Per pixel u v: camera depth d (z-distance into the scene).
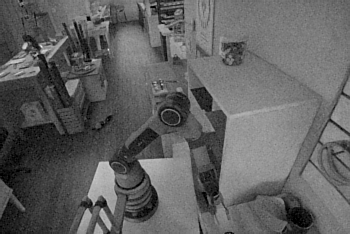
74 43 3.642
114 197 1.049
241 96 0.711
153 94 1.763
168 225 0.908
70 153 2.440
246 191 0.931
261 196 0.816
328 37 0.605
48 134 2.787
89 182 2.067
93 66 3.257
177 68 2.230
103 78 3.824
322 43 0.631
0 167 2.203
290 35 0.762
